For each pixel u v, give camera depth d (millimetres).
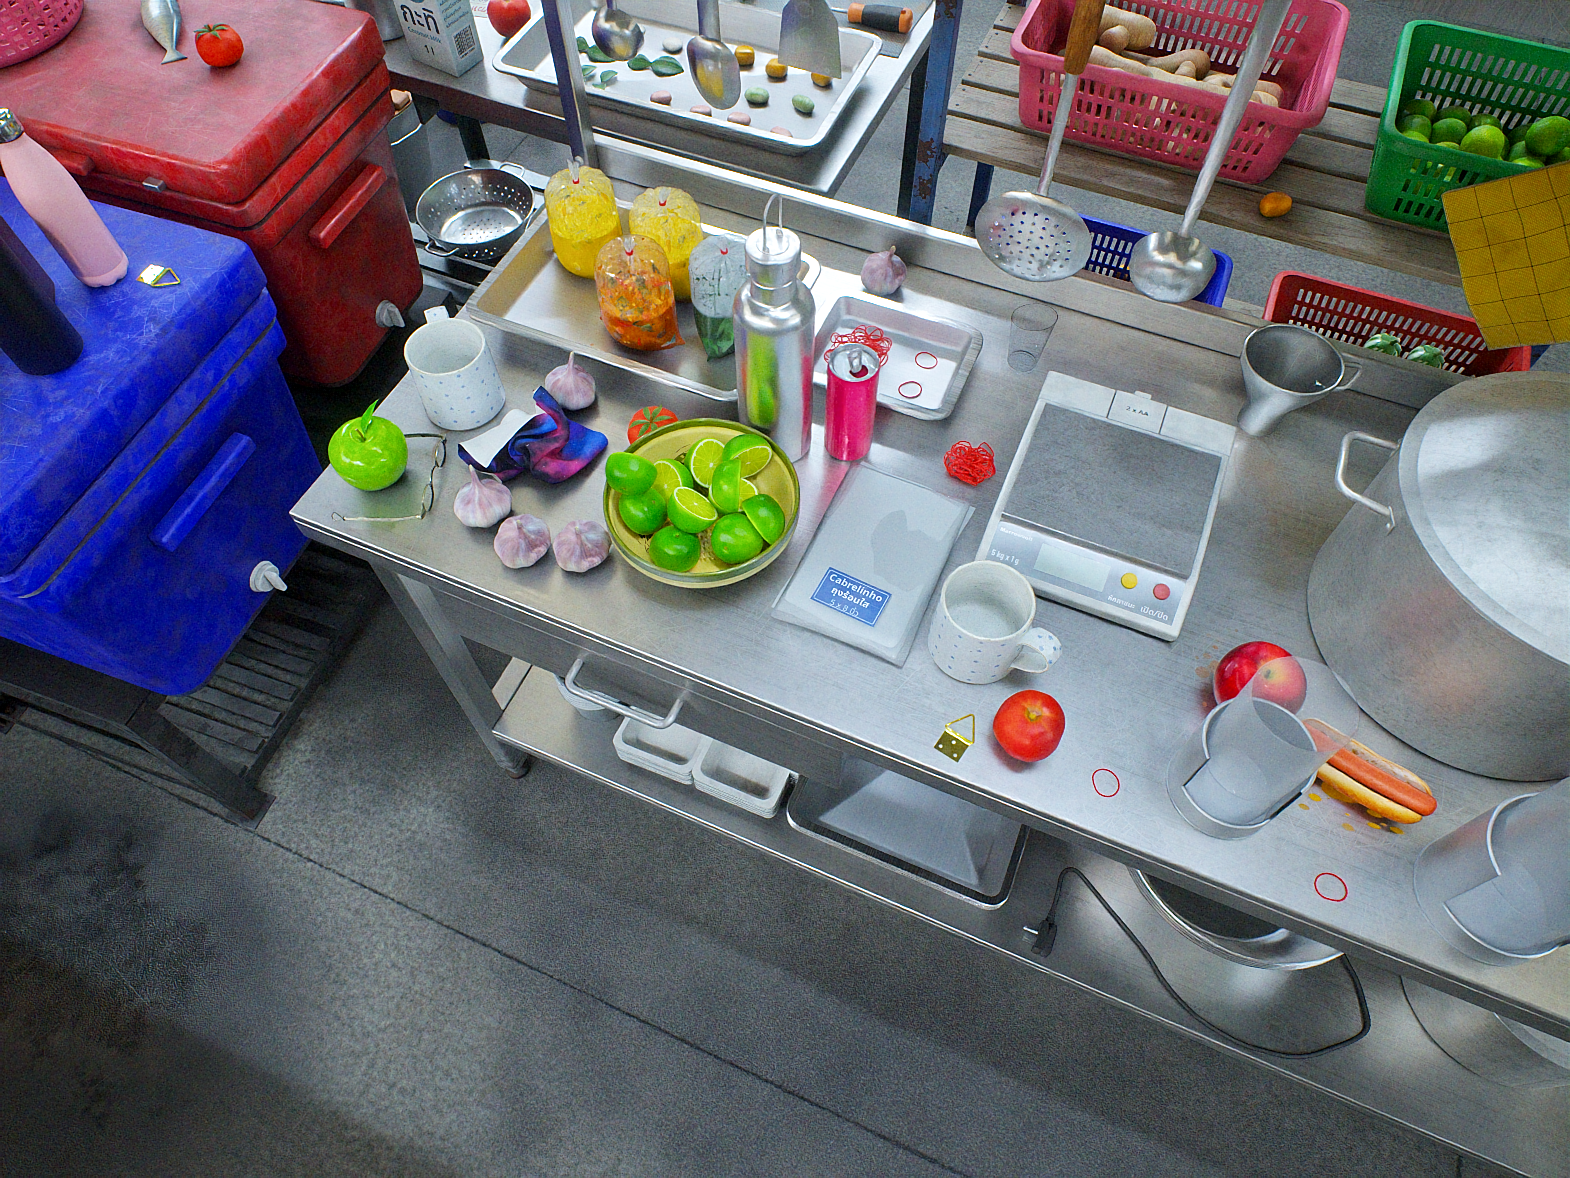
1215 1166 1466
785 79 1503
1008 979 1601
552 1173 1462
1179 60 1287
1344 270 2453
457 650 1403
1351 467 1125
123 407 1071
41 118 1297
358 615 1867
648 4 1572
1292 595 1038
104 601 1152
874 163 2670
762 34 1536
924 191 1300
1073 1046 1550
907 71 1539
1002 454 1135
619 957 1619
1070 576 1019
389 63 1532
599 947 1627
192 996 1589
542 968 1610
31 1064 1538
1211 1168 1465
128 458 1101
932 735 958
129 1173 1463
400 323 1688
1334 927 866
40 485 1005
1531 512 816
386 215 1610
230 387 1218
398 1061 1540
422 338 1128
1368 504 883
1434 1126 1299
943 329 1205
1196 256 1066
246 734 1713
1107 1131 1490
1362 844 903
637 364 1153
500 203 2184
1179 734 958
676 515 1013
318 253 1485
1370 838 905
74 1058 1543
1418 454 876
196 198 1313
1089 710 971
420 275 1758
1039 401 1124
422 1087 1521
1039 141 1271
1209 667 995
